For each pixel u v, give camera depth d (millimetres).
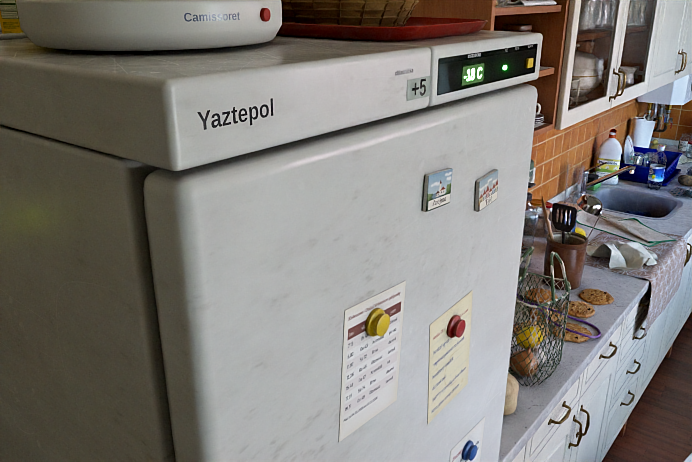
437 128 664
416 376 756
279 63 485
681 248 2514
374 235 616
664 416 2864
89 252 522
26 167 551
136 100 421
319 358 589
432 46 637
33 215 569
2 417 792
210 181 441
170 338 480
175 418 511
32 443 748
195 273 448
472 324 854
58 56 535
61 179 517
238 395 511
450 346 812
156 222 447
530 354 1632
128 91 424
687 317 3391
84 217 511
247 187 467
